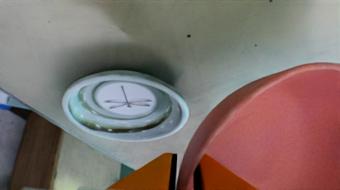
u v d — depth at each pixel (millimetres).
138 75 150
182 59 167
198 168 98
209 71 178
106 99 195
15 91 200
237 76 182
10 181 1407
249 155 138
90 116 208
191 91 199
